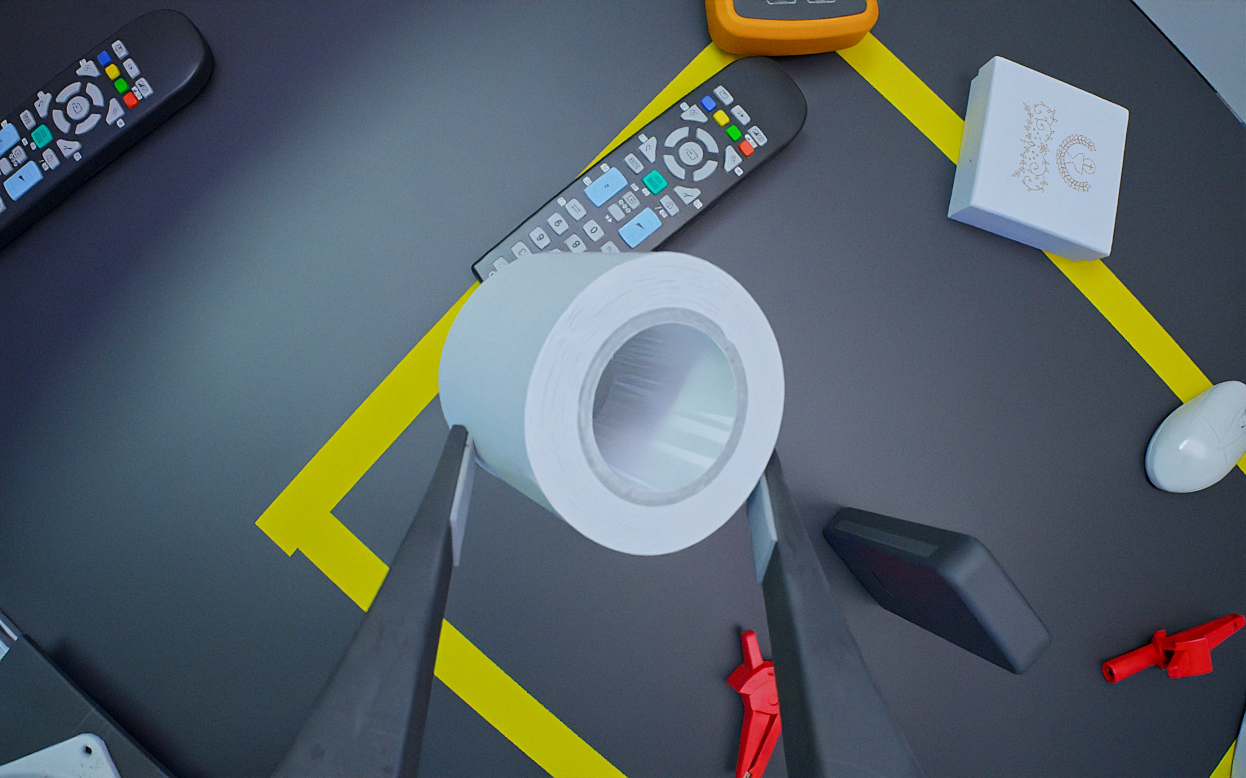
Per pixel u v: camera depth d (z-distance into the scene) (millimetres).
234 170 387
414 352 392
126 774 337
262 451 381
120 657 365
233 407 380
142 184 381
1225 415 417
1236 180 456
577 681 391
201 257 383
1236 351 447
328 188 392
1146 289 442
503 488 393
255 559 377
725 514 167
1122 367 436
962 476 421
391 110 398
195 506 375
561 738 388
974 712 413
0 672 333
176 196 383
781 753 400
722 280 159
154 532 372
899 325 422
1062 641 422
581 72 411
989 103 404
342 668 125
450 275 397
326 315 388
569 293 148
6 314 369
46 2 380
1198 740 429
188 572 372
